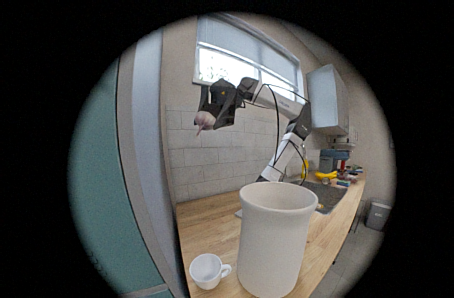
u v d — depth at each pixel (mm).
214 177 668
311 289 154
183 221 417
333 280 692
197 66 577
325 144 1486
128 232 125
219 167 673
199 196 640
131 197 123
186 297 207
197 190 628
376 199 1145
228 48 594
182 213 478
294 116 354
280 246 133
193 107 535
